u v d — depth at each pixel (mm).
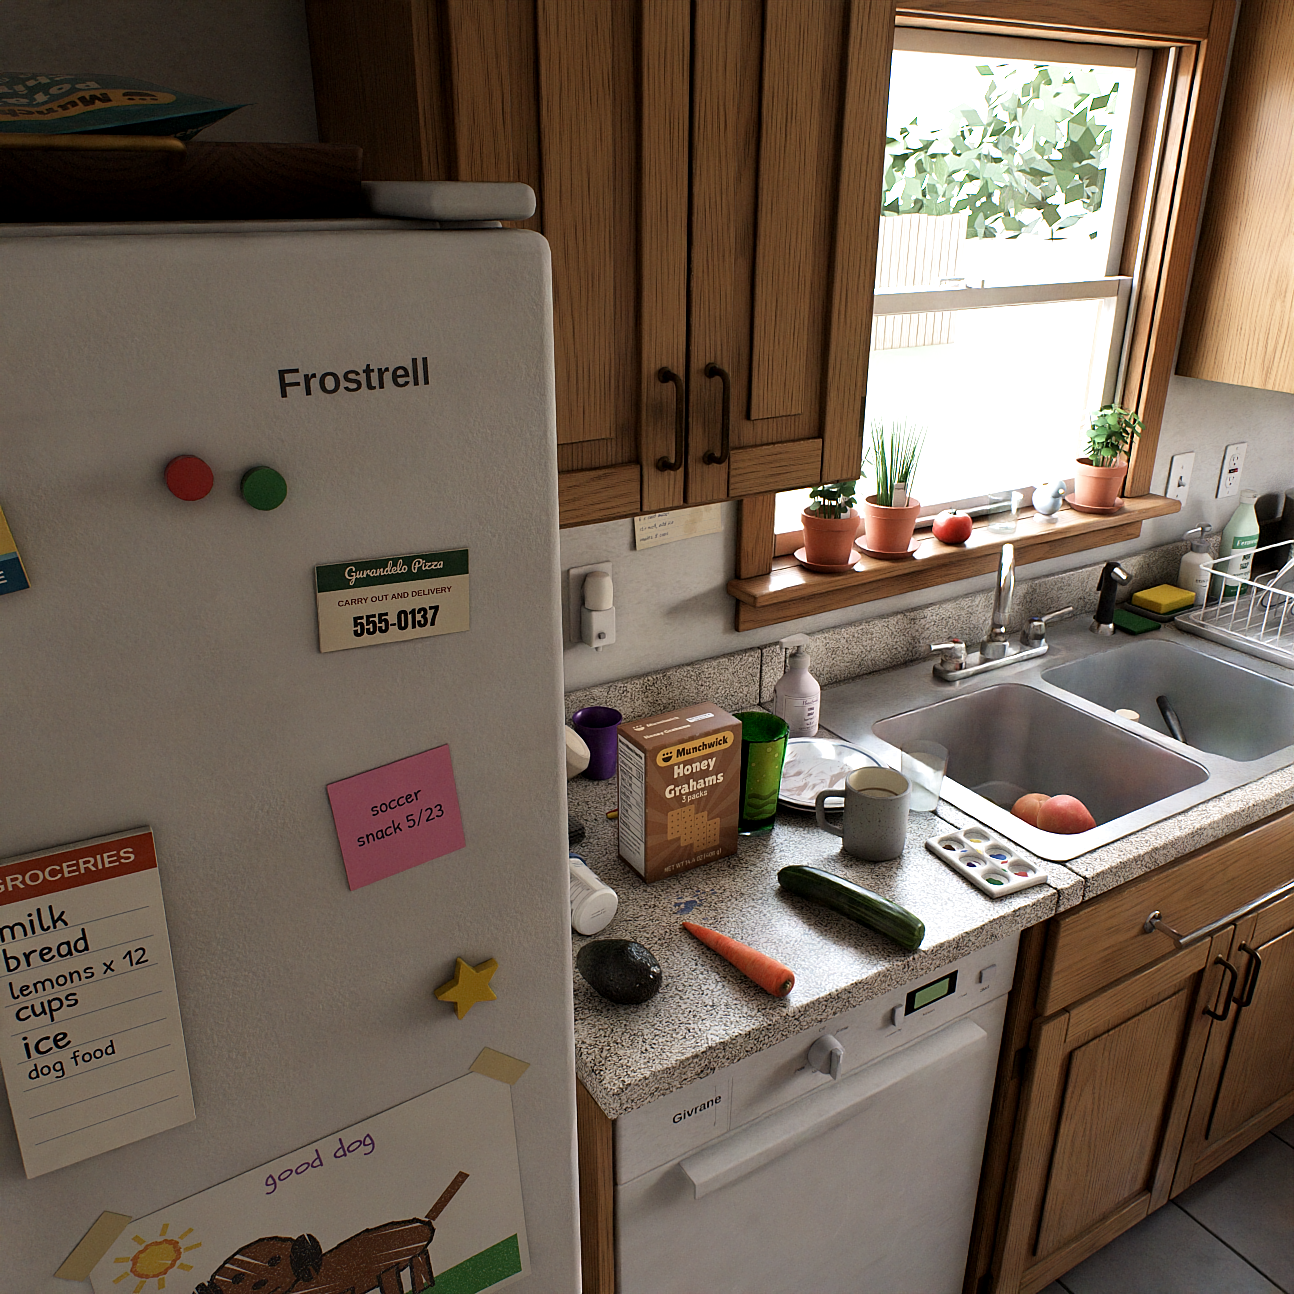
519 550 672
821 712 1831
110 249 512
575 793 1596
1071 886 1396
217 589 586
